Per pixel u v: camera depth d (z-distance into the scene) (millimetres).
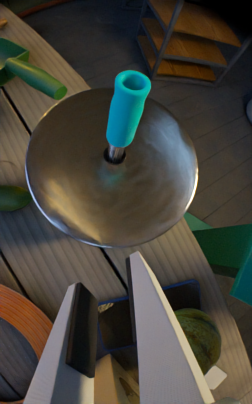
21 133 304
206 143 1192
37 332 277
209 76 1145
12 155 303
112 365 262
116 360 298
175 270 303
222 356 301
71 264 301
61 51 1193
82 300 74
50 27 1201
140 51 1205
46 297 299
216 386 296
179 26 726
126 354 299
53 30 1200
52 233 301
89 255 301
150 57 1138
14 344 295
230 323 303
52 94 227
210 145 1192
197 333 215
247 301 285
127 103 63
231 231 468
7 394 292
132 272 65
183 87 1202
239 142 1199
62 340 58
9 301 278
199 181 1183
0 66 304
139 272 63
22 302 277
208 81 1210
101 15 1215
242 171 1193
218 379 297
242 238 411
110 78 1191
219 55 956
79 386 51
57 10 1211
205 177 1185
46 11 1209
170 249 304
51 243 301
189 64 1144
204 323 224
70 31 1202
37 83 227
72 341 58
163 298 57
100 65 1194
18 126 304
